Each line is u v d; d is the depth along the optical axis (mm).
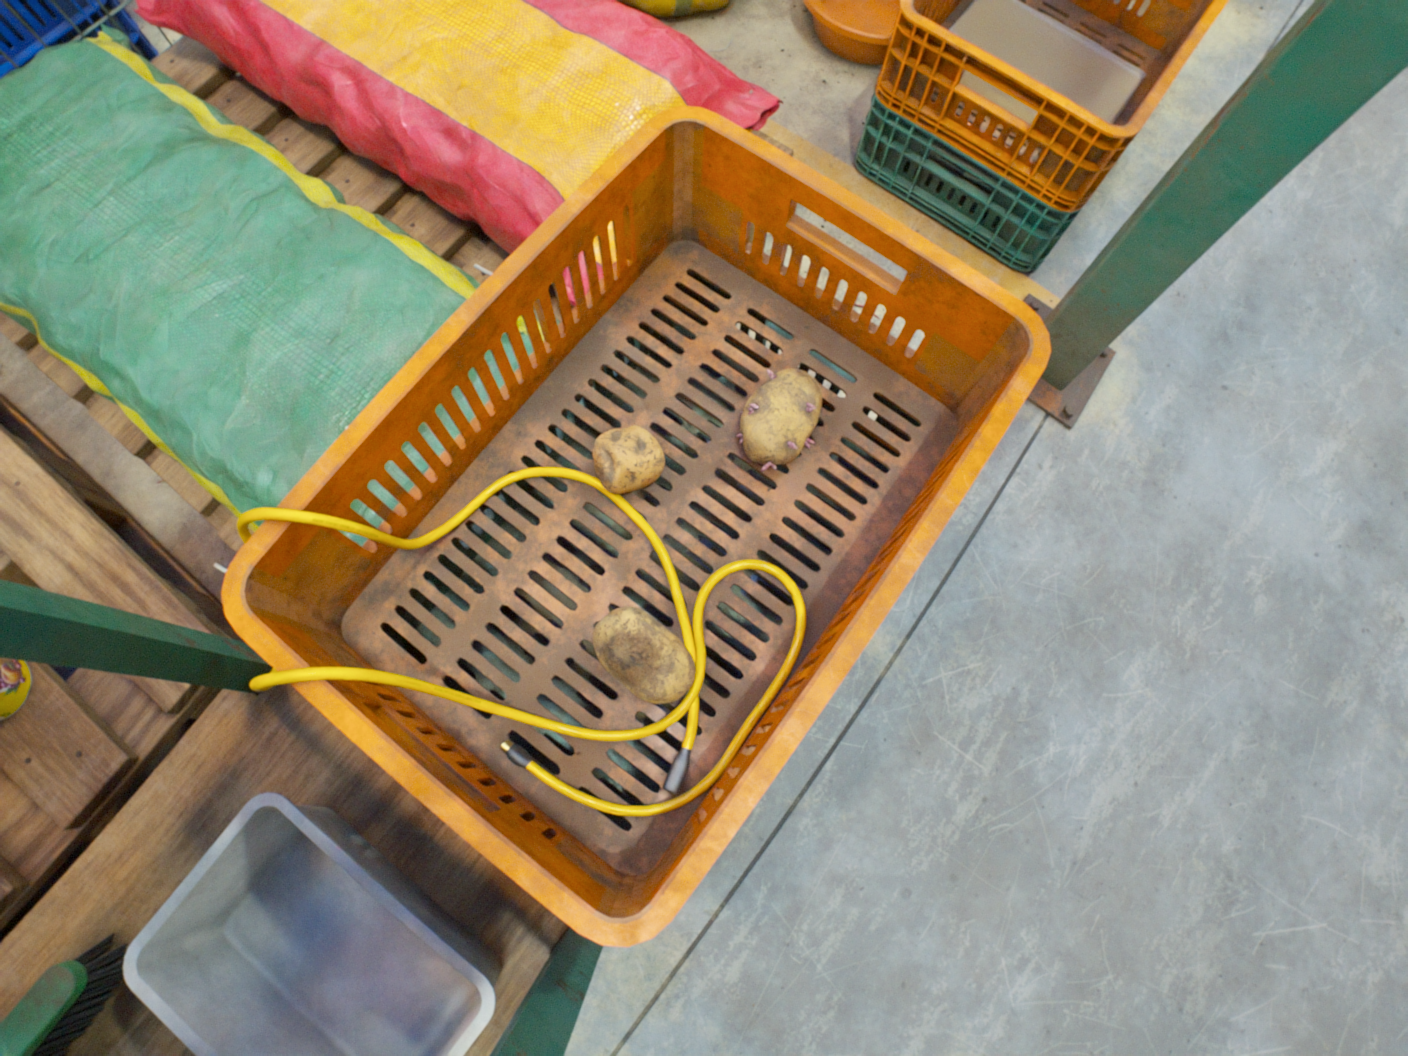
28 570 810
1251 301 1120
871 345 679
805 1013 830
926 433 672
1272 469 1038
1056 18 1076
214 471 698
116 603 802
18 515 828
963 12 1070
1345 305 1124
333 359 722
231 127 822
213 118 837
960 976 843
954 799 902
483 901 677
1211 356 1089
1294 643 965
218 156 791
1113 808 901
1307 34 544
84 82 823
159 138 804
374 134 859
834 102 1206
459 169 826
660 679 564
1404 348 1104
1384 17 514
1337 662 959
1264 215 1170
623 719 597
